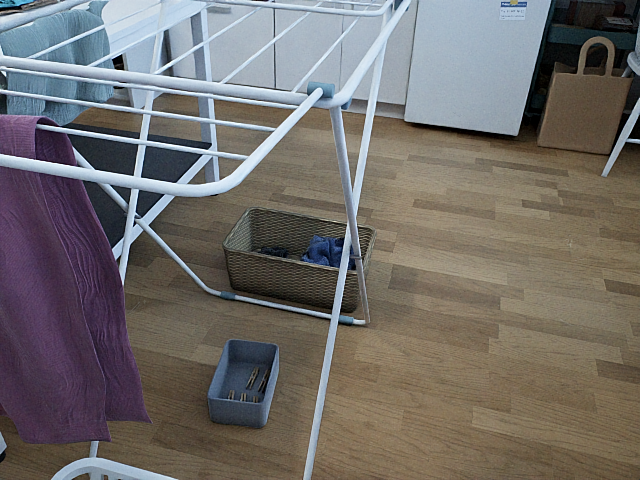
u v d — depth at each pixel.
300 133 2.772
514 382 1.507
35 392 0.678
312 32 2.764
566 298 1.799
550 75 2.896
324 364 1.115
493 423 1.397
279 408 1.415
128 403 0.716
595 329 1.685
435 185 2.382
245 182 2.354
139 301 1.727
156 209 1.782
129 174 1.901
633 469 1.303
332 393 1.459
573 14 2.803
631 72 2.656
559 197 2.329
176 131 2.748
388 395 1.459
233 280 1.756
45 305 0.591
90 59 0.918
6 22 0.837
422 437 1.357
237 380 1.478
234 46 2.909
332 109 0.684
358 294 1.677
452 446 1.339
